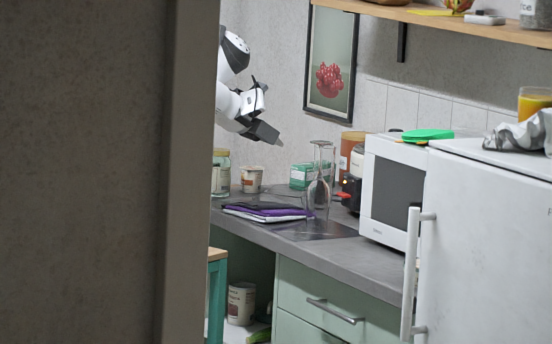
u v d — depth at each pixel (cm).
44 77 152.2
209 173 161.0
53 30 151.7
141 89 157.6
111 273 159.9
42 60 151.8
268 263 447.6
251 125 388.1
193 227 161.3
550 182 297.4
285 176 500.0
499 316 309.9
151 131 159.0
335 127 473.7
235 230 401.2
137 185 159.4
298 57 489.8
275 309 393.8
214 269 374.5
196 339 164.0
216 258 374.2
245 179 432.1
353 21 461.4
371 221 380.2
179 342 163.1
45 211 154.9
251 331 430.6
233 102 385.0
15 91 151.0
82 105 154.7
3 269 153.9
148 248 161.4
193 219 161.1
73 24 152.6
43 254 155.7
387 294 344.2
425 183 353.3
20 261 154.6
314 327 378.4
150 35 156.9
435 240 326.5
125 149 158.0
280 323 392.0
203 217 161.6
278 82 500.9
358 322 361.9
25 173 153.1
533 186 299.2
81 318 159.2
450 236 322.1
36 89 152.0
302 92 488.8
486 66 410.7
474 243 315.4
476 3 413.1
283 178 501.1
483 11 382.4
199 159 160.1
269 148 507.7
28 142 152.6
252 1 512.5
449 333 324.1
